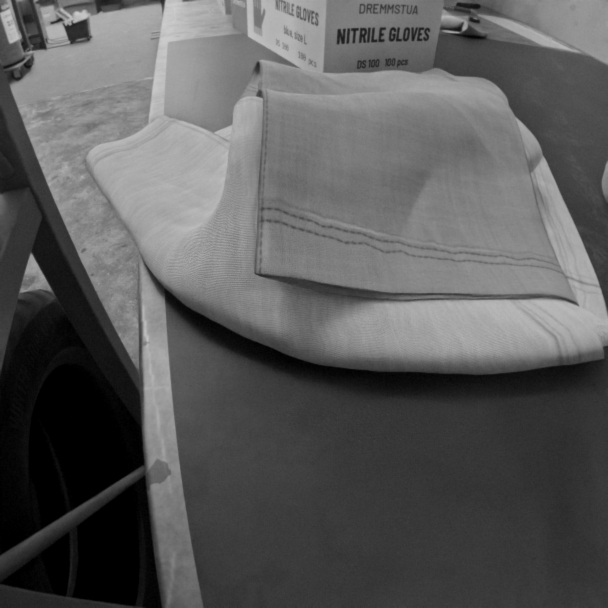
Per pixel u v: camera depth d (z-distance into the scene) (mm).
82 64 3101
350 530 100
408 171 158
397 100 163
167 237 148
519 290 143
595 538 97
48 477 690
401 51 324
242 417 120
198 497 103
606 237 197
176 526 98
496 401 128
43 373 410
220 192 176
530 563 93
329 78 270
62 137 2085
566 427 122
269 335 125
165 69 332
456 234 158
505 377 134
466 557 95
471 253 154
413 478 110
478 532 100
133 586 657
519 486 109
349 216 138
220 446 113
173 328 140
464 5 716
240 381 128
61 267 423
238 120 133
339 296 129
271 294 124
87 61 3159
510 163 181
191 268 131
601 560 92
